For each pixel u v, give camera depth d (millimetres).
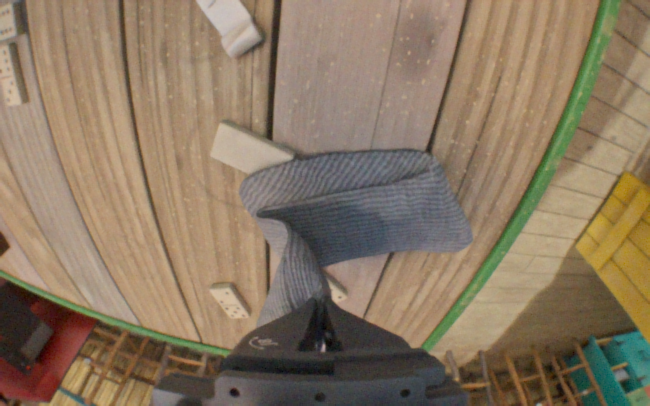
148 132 164
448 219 170
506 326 1604
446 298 248
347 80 142
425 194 161
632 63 608
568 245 1148
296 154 169
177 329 323
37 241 250
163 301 284
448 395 52
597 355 1650
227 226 208
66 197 202
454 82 138
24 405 1166
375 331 84
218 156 162
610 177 897
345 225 188
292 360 63
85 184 192
